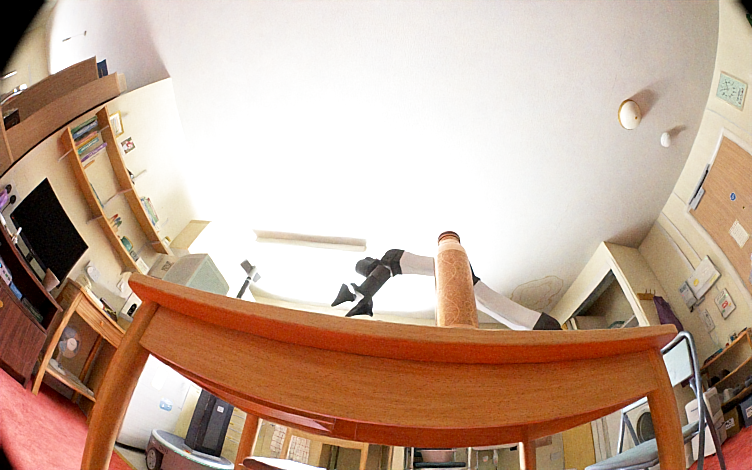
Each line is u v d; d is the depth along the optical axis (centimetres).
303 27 106.2
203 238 185.0
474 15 95.0
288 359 30.2
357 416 25.7
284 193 203.8
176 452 68.1
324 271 273.5
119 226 107.9
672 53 53.5
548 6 76.9
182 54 103.0
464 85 130.9
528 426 69.4
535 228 204.3
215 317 30.7
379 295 294.9
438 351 29.0
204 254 43.1
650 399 24.8
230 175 191.2
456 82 130.3
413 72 128.8
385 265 80.1
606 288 251.4
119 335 86.9
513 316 55.2
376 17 102.7
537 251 223.0
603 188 162.0
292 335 30.2
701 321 95.6
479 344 27.4
